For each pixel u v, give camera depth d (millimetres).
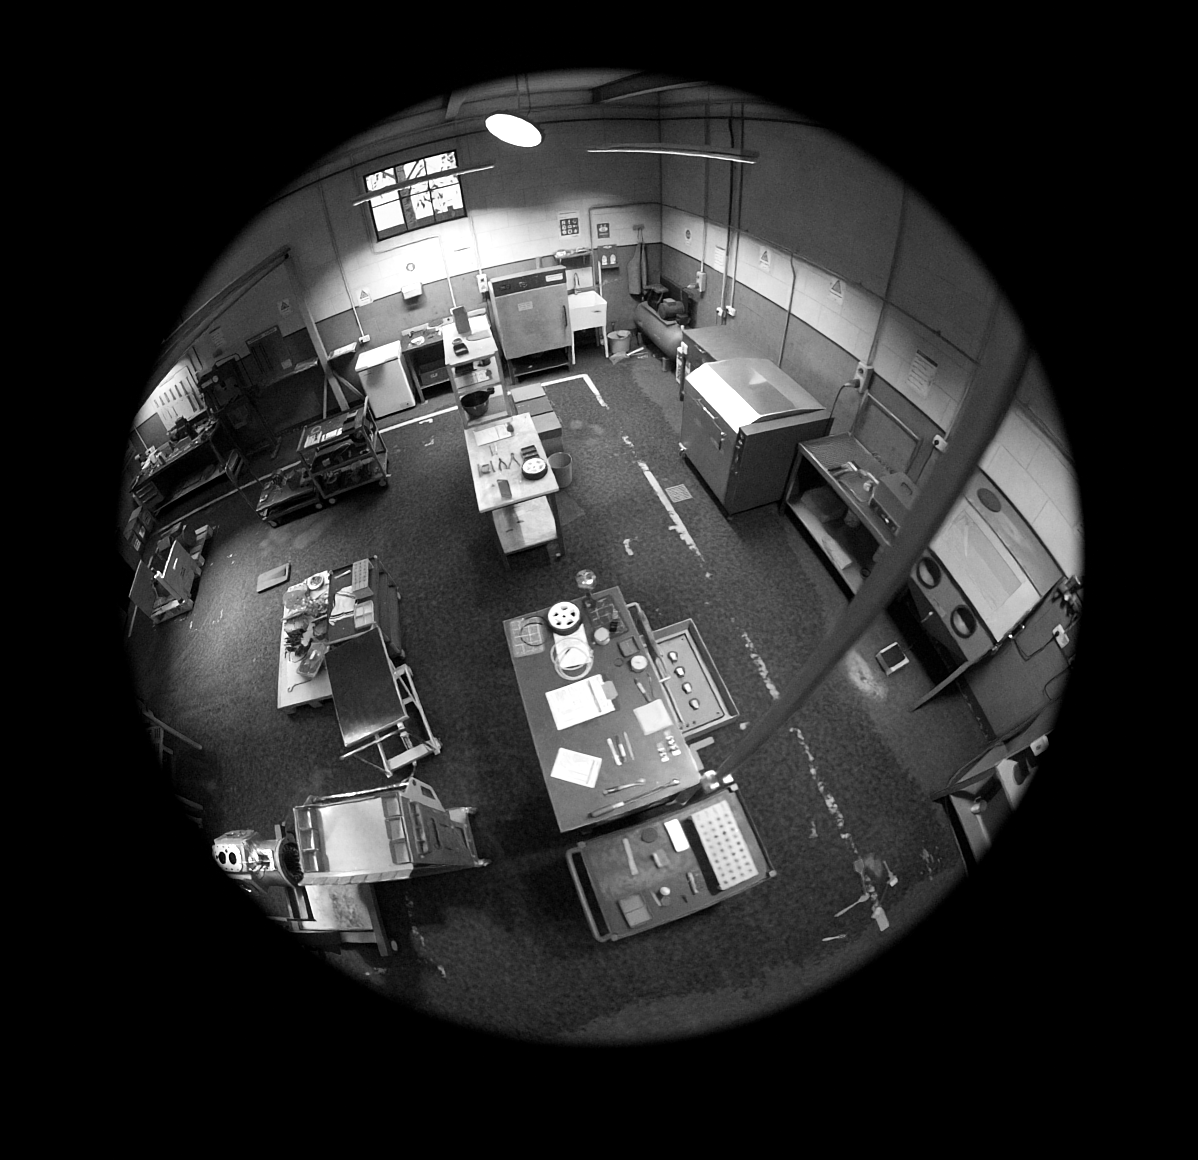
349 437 4465
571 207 4679
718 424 3589
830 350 3337
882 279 2443
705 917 2101
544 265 5229
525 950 2013
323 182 3248
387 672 2567
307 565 3988
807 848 2294
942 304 2037
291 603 3456
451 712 3043
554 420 4284
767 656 3179
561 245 5071
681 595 3561
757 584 3578
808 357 3654
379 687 2504
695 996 1752
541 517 3826
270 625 3554
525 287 4689
